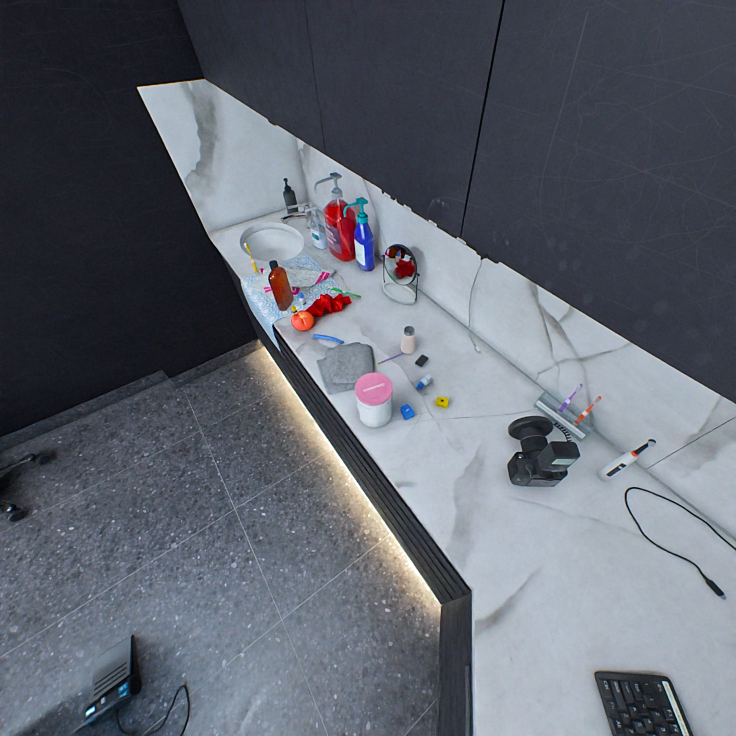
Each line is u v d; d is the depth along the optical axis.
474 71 0.471
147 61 1.315
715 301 0.375
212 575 1.629
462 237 0.640
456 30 0.467
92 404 2.172
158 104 1.395
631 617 0.762
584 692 0.688
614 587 0.796
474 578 0.807
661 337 0.436
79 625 1.524
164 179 1.563
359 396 0.961
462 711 0.864
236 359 2.483
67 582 1.625
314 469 1.960
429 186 0.646
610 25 0.343
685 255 0.376
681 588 0.796
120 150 1.421
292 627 1.502
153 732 1.315
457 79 0.497
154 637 1.490
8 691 1.400
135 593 1.590
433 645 1.460
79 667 1.439
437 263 1.299
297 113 0.927
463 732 0.833
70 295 1.738
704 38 0.300
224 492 1.878
